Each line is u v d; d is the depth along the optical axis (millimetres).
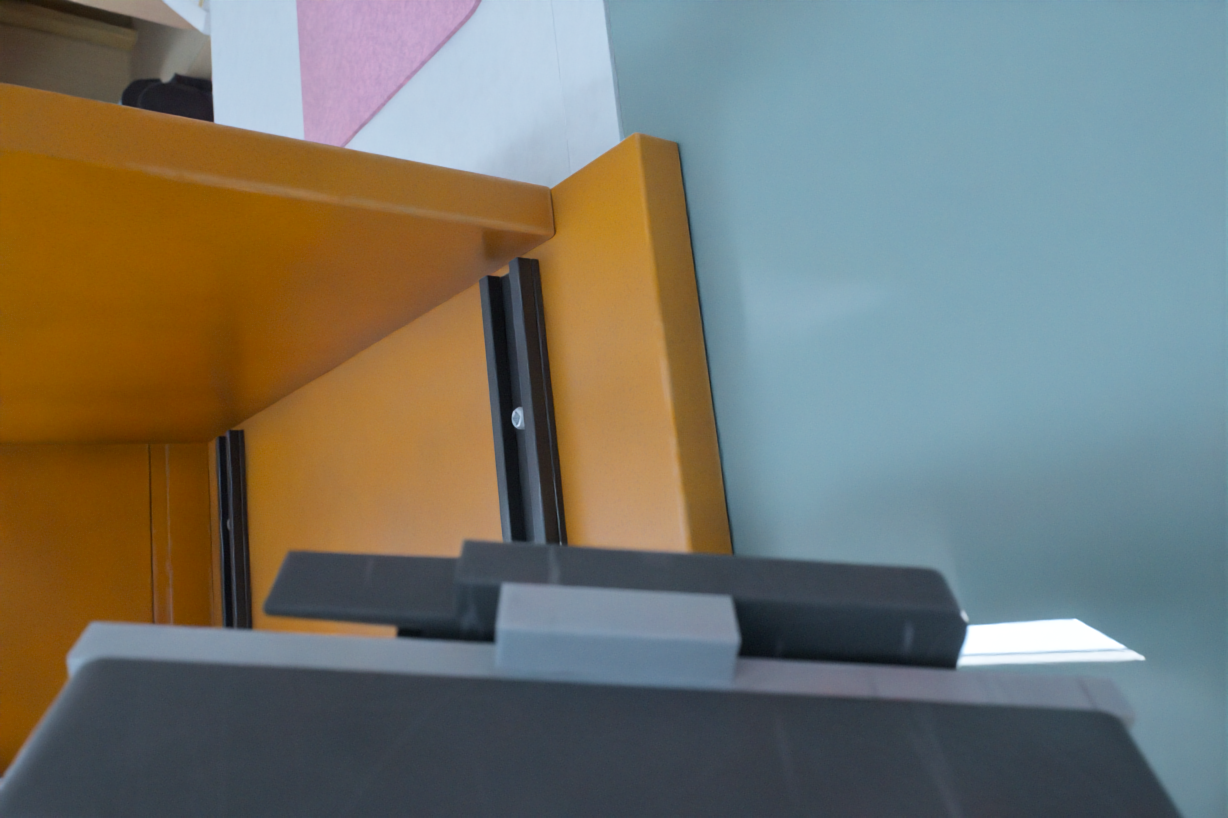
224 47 687
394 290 369
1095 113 209
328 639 95
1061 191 215
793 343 273
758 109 286
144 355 416
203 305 360
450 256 339
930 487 238
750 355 286
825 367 264
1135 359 201
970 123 232
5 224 273
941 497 236
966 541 230
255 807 77
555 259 332
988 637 225
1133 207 203
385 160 297
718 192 298
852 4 261
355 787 79
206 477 625
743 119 291
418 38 450
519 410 335
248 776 79
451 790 80
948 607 99
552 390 331
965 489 231
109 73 4270
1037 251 219
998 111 227
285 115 589
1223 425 188
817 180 268
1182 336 195
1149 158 200
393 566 105
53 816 74
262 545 547
